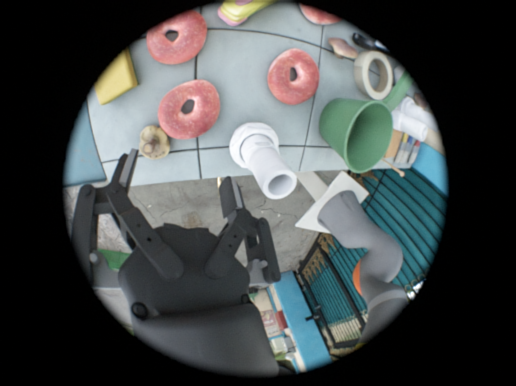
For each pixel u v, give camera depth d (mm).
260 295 2931
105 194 71
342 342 1250
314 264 2099
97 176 232
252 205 1488
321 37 181
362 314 1126
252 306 70
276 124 269
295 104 237
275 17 150
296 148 308
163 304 57
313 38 180
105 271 51
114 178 81
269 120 261
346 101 222
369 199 1225
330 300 1701
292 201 1596
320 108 267
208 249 95
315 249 2073
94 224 66
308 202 1674
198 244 93
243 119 250
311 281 2220
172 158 256
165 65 164
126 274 54
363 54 192
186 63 172
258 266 116
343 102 225
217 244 102
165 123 195
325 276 1876
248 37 168
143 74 159
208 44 162
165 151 229
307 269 2285
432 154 375
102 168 228
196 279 78
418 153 444
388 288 308
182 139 242
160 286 63
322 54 201
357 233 556
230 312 56
